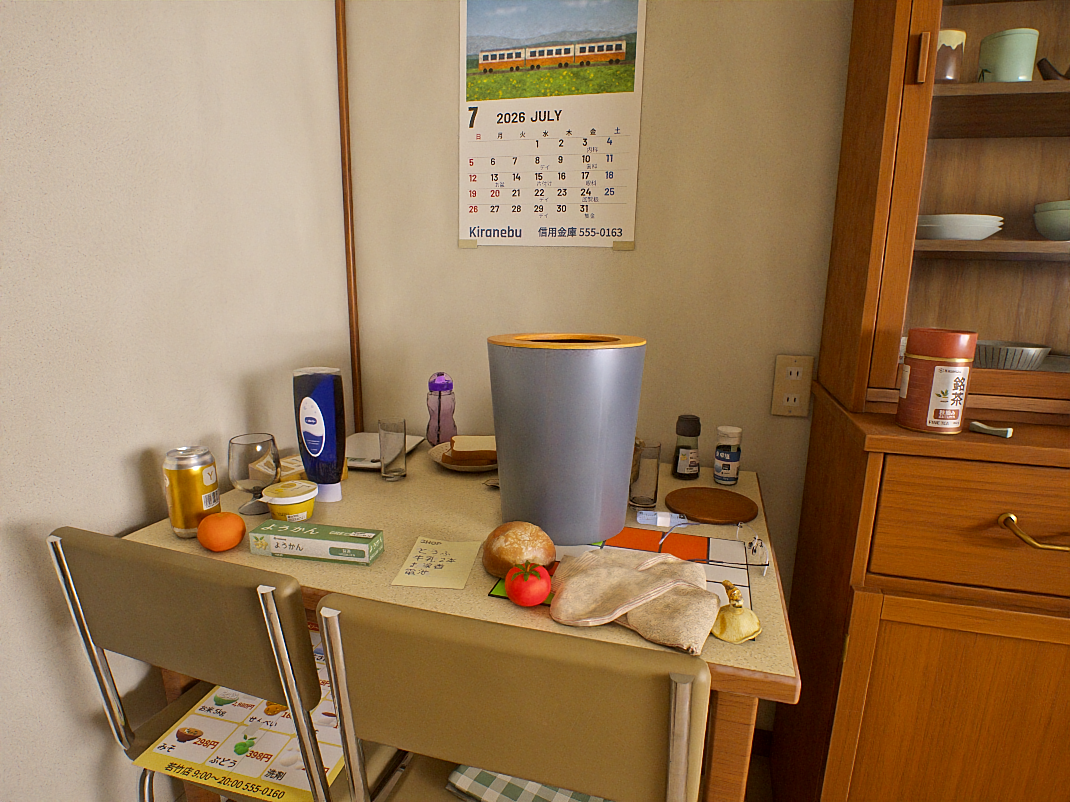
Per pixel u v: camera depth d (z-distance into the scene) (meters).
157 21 0.913
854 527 0.812
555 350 0.799
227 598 0.609
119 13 0.852
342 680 0.567
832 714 0.847
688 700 0.462
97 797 0.907
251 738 0.805
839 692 0.828
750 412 1.264
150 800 0.827
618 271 1.284
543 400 0.822
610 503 0.885
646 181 1.229
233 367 1.131
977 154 1.034
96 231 0.852
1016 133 0.984
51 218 0.790
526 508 0.881
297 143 1.252
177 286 0.996
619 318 1.304
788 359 1.212
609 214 1.263
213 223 1.058
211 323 1.072
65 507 0.838
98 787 0.908
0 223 0.730
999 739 0.784
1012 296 1.063
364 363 1.515
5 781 0.773
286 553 0.830
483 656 0.512
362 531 0.846
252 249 1.154
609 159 1.239
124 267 0.900
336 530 0.847
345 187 1.413
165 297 0.975
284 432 1.285
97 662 0.739
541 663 0.496
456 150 1.332
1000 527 0.745
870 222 0.845
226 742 0.797
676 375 1.294
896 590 0.799
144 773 0.822
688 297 1.253
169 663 0.687
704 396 1.285
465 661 0.519
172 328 0.993
